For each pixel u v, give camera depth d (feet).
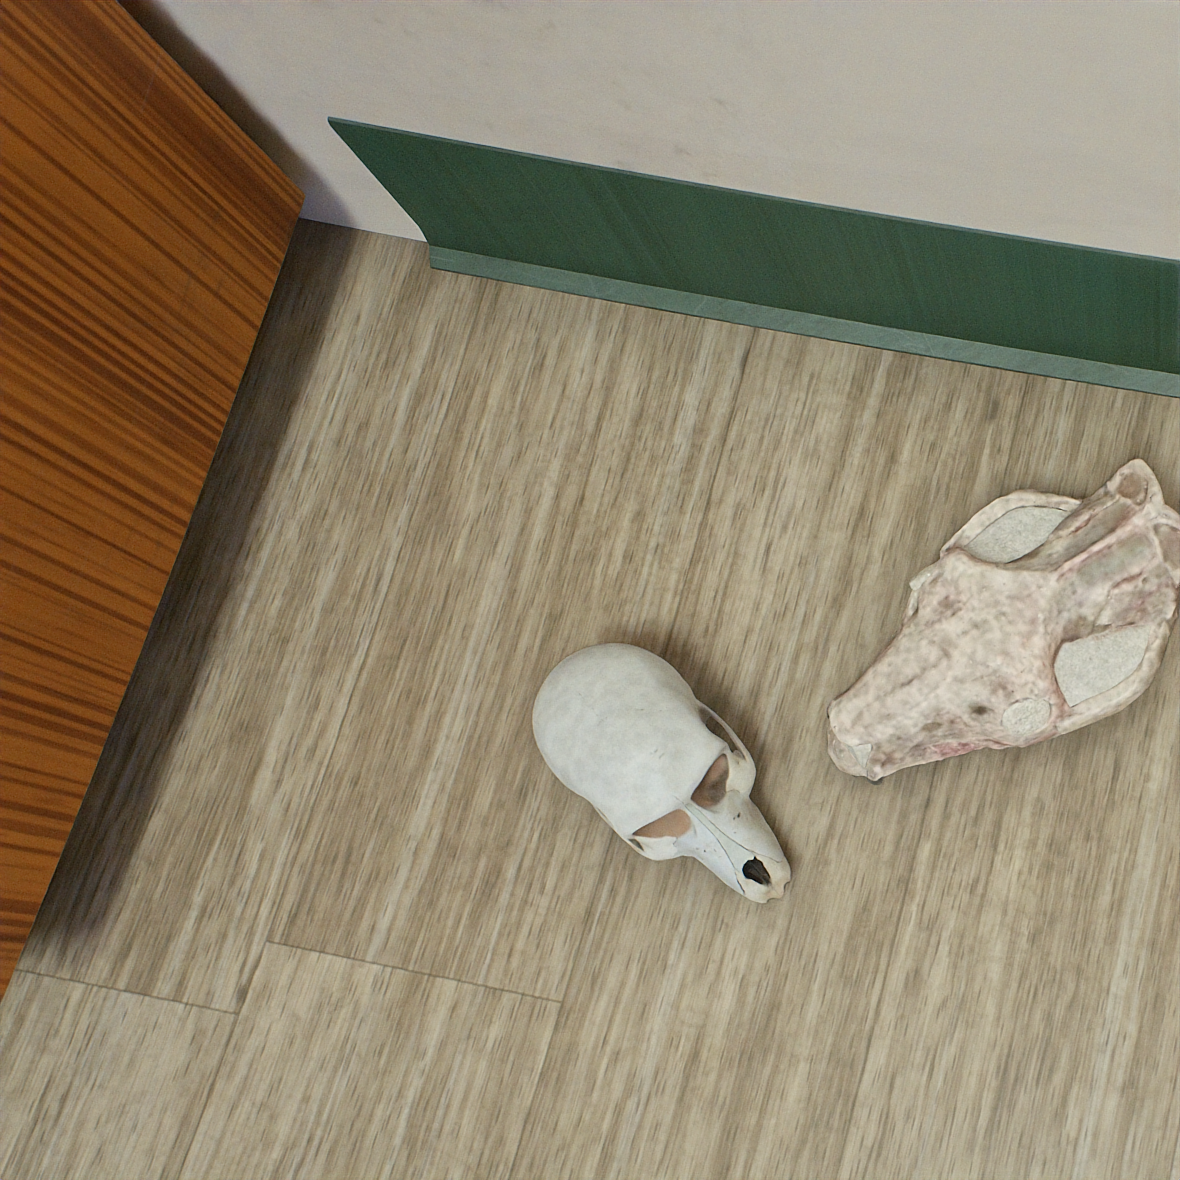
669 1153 2.211
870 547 2.423
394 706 2.417
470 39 2.014
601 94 2.062
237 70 2.232
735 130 2.069
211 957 2.338
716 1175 2.198
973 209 2.122
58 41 1.943
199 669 2.456
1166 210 2.022
